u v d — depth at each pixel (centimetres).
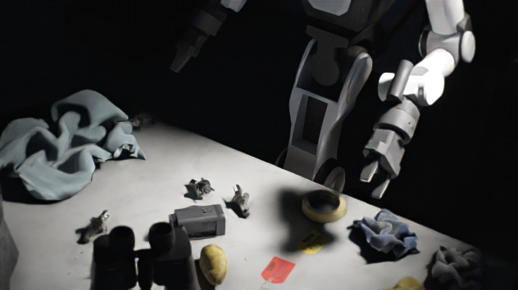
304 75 187.2
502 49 258.4
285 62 405.8
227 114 348.4
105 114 176.4
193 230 147.5
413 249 147.5
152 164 172.2
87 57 397.5
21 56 395.0
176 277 111.5
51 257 139.9
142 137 182.9
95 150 163.3
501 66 244.0
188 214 146.4
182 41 178.4
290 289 136.8
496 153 331.6
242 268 141.4
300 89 184.9
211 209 148.2
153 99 357.6
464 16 162.8
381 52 194.3
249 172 171.8
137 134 184.1
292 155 191.2
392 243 143.8
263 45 425.3
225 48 418.1
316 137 191.0
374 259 145.9
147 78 377.9
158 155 175.9
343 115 182.7
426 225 279.0
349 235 152.6
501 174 286.8
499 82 243.7
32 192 153.8
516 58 225.9
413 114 144.5
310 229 153.8
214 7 177.1
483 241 271.3
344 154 322.6
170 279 111.5
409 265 144.7
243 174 170.9
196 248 145.9
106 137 176.8
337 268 142.9
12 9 460.2
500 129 260.7
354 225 154.8
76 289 132.5
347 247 149.0
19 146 164.5
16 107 342.6
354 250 148.2
